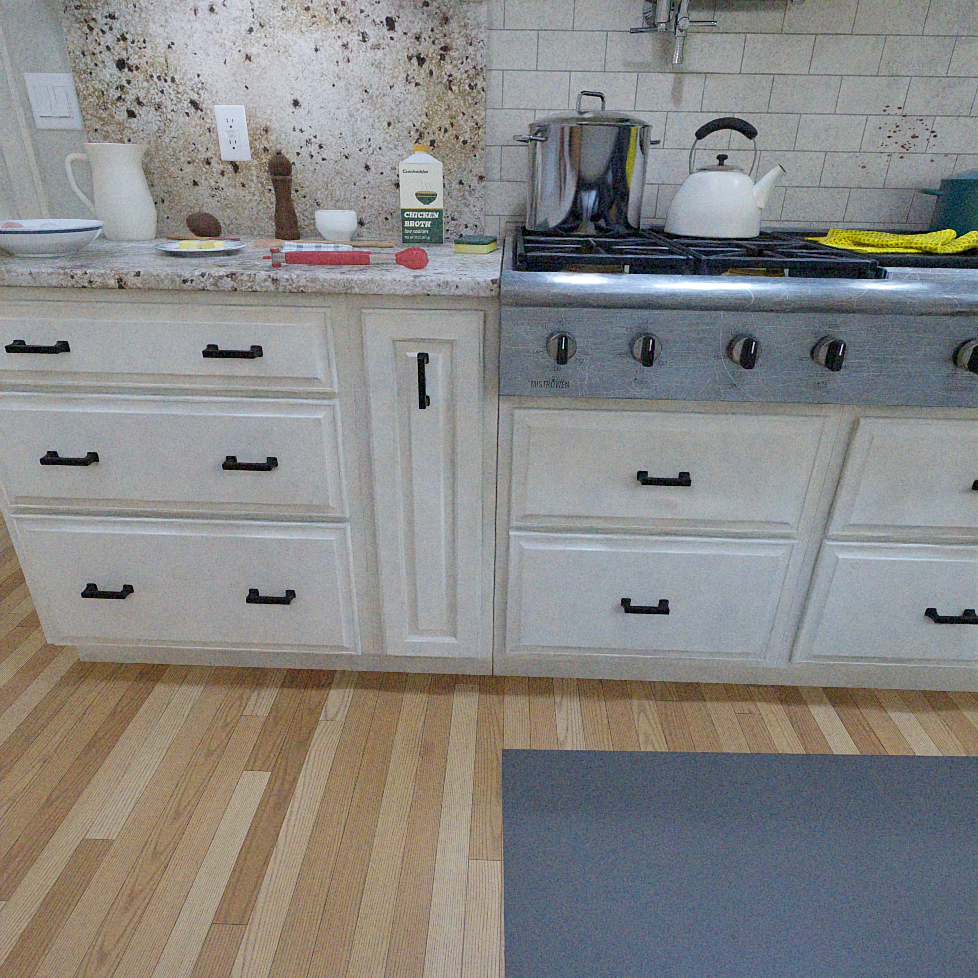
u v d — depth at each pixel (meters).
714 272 1.270
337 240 1.510
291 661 1.559
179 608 1.381
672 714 1.457
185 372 1.156
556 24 1.432
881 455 1.183
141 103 1.514
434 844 1.169
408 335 1.115
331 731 1.397
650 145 1.382
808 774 1.307
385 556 1.309
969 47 1.427
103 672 1.547
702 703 1.488
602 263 1.074
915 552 1.275
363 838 1.177
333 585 1.344
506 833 1.186
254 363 1.145
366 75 1.476
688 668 1.531
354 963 0.993
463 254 1.338
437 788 1.274
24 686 1.501
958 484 1.203
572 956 0.998
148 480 1.251
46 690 1.491
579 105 1.311
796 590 1.339
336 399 1.184
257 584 1.348
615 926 1.039
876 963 0.996
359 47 1.453
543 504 1.248
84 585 1.363
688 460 1.199
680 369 1.087
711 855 1.149
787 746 1.381
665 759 1.334
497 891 1.095
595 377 1.097
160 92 1.503
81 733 1.381
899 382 1.085
